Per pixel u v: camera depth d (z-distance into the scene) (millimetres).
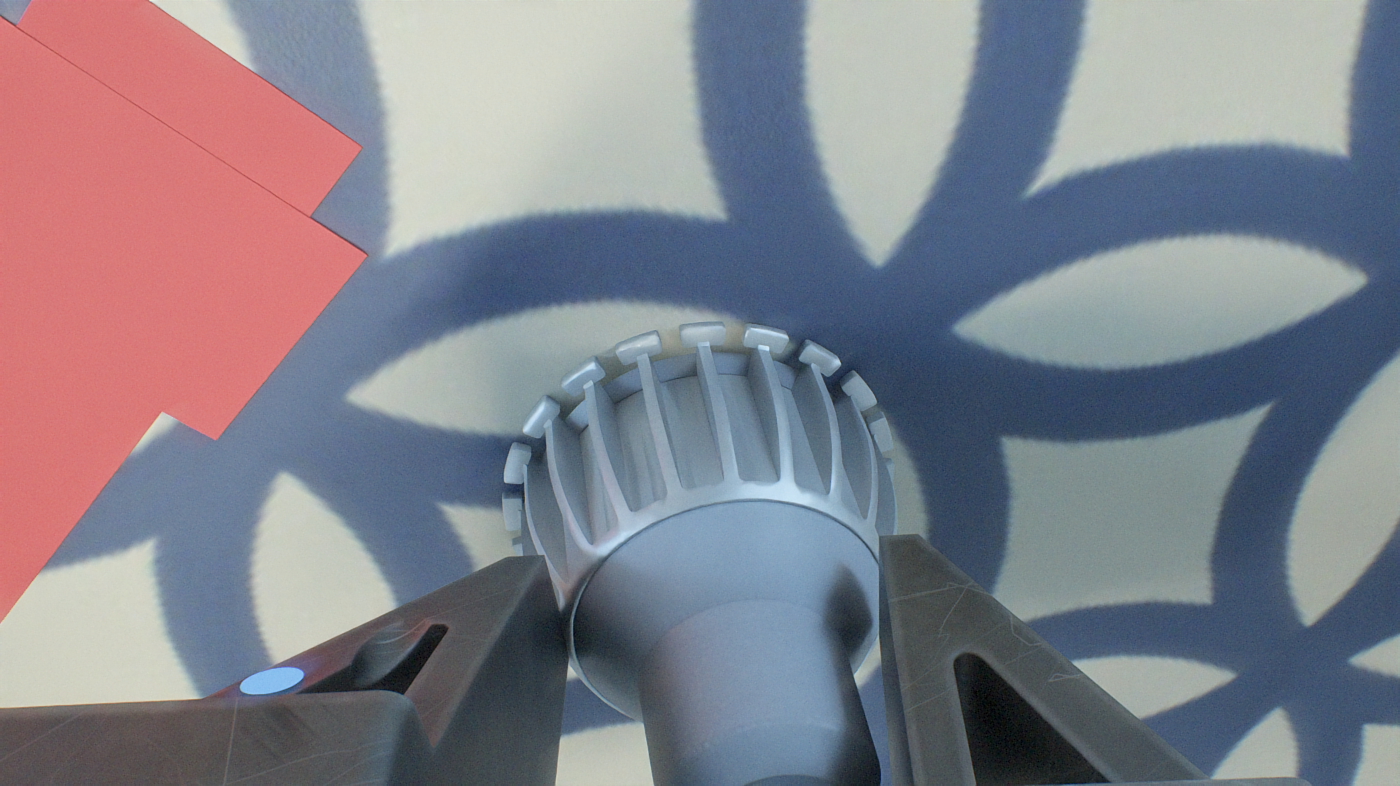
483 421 143
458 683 95
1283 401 158
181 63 114
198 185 121
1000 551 167
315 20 113
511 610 110
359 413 139
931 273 139
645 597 123
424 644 108
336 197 124
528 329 136
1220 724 198
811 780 109
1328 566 178
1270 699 196
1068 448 158
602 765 183
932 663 108
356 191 124
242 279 127
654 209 129
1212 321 149
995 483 160
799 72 123
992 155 131
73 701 160
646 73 120
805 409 139
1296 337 152
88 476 139
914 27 121
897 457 155
